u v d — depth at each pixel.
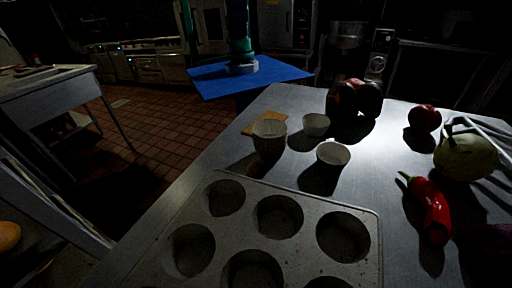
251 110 0.530
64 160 1.784
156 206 0.290
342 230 0.241
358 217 0.224
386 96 1.928
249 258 0.211
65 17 4.328
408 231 0.231
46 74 1.462
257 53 2.996
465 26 1.363
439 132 0.406
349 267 0.179
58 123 1.553
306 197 0.256
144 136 2.061
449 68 1.994
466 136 0.265
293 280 0.174
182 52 2.505
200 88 0.805
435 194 0.240
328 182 0.314
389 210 0.260
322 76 2.698
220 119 2.251
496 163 0.231
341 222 0.241
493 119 0.441
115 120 1.735
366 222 0.218
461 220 0.233
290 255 0.195
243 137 0.430
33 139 1.159
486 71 1.437
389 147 0.374
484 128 0.409
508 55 1.220
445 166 0.276
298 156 0.371
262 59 1.148
